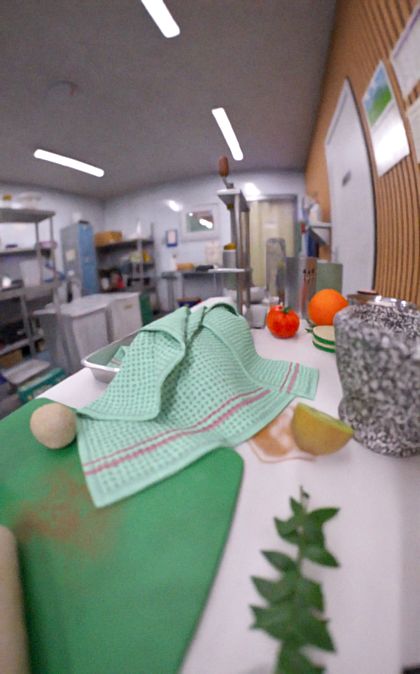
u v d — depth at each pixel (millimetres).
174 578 74
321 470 150
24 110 804
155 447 173
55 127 1219
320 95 969
